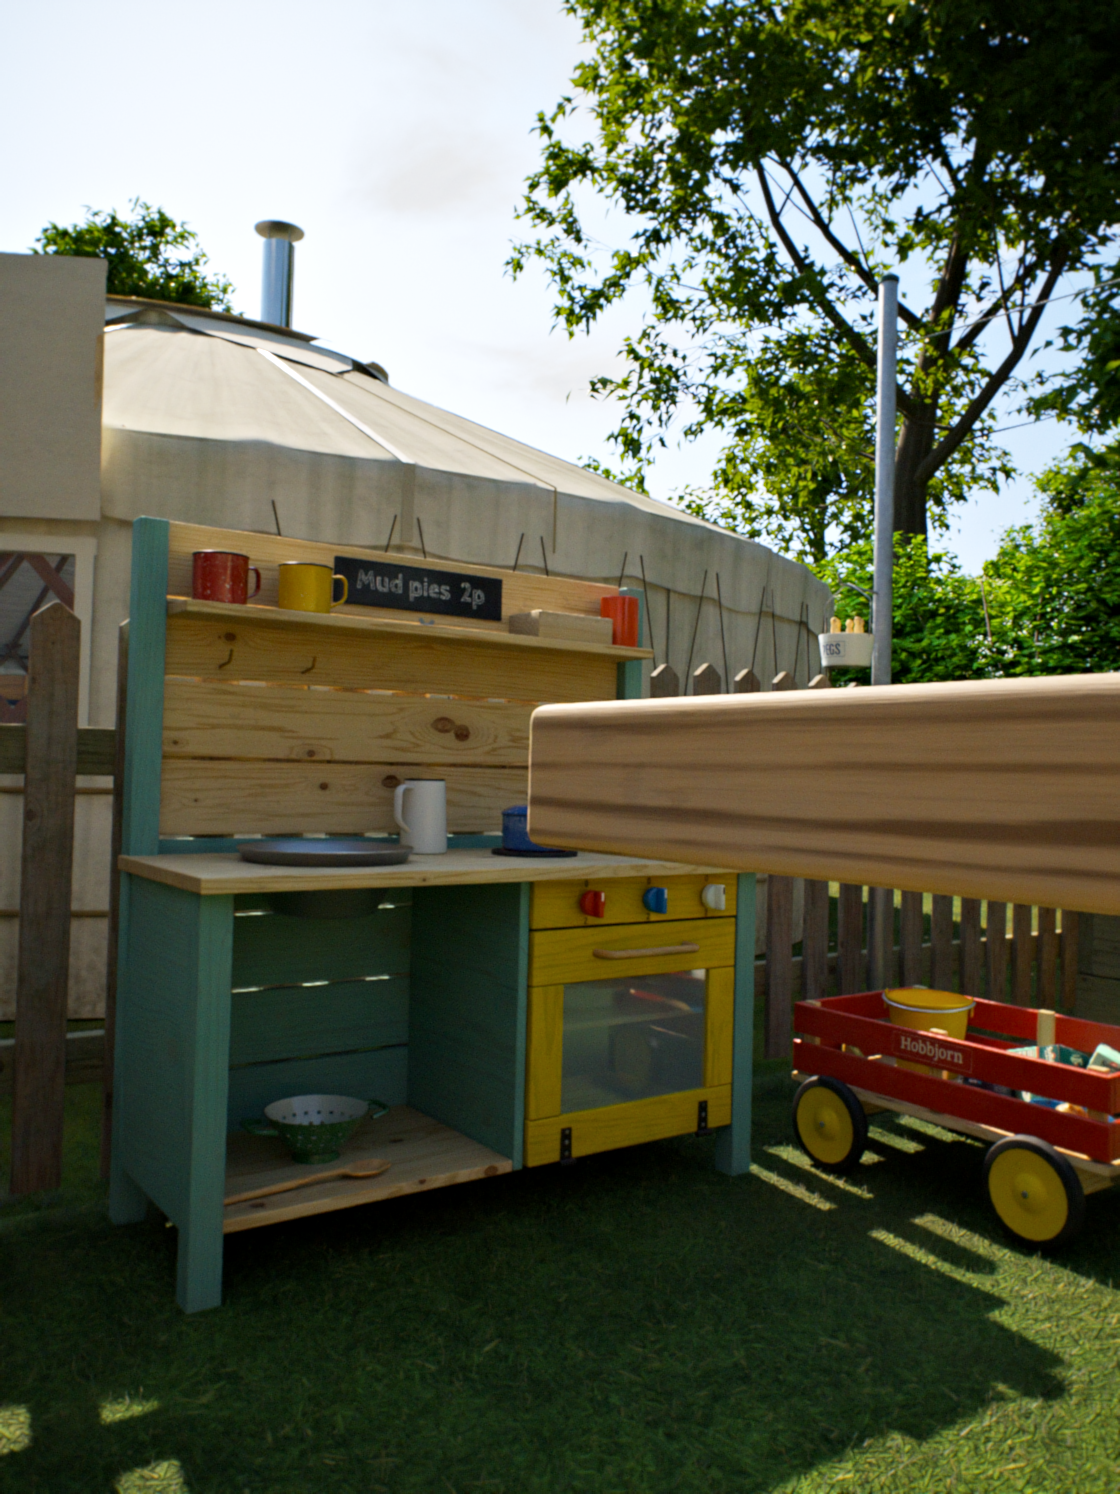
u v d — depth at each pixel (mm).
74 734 1766
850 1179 2022
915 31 15826
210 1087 1484
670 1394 1305
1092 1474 1174
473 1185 1945
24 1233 1701
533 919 1782
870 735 192
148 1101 1639
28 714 1731
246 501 3227
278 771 1915
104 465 3115
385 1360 1363
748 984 2048
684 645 4104
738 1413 1270
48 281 3030
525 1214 1824
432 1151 1796
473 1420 1242
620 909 1882
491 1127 1821
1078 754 162
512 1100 1776
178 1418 1232
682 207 16654
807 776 203
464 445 4196
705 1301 1538
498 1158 1772
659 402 14423
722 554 4245
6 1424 1212
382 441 3646
